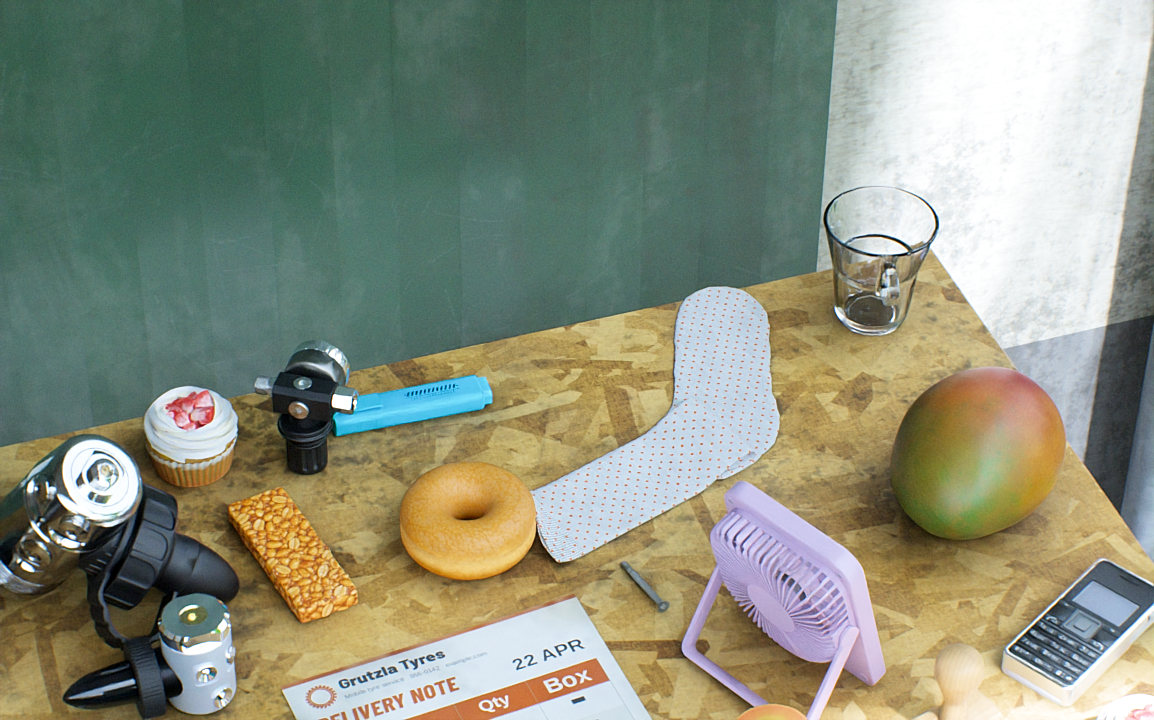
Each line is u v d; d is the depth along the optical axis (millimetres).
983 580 1992
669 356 2168
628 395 2134
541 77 2196
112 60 2074
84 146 2103
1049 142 2540
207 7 2070
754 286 2231
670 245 2359
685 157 2308
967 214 2560
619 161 2281
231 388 2295
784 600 1851
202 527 2024
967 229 2571
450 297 2316
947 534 1967
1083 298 2675
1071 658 1912
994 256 2603
